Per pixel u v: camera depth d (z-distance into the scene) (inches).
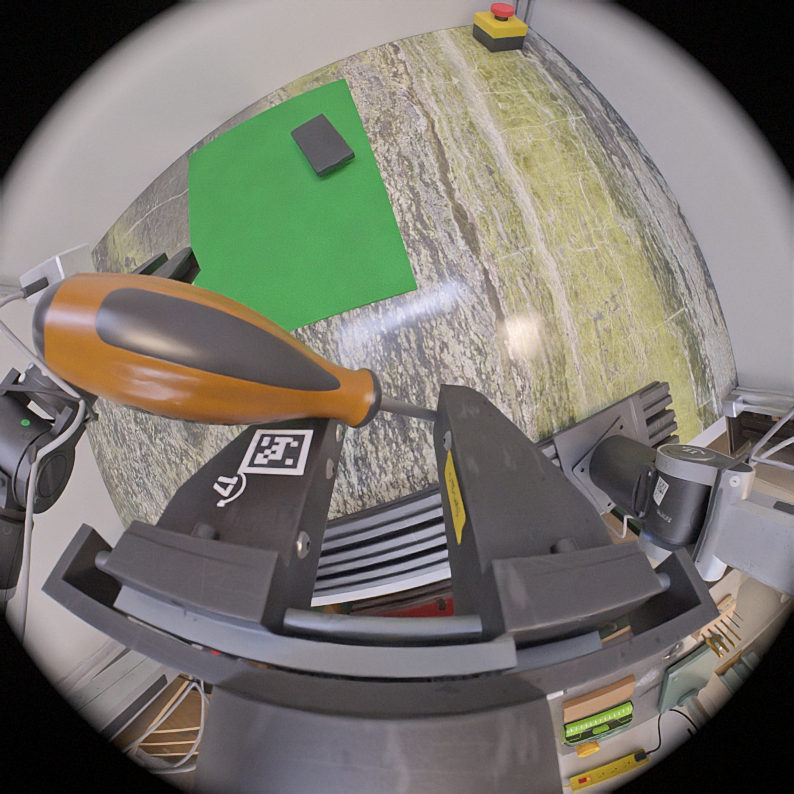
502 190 12.07
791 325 6.08
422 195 12.58
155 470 16.32
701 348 11.34
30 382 3.62
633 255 11.48
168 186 14.19
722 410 11.39
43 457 3.50
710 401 11.51
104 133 8.06
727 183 6.52
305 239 13.33
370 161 12.50
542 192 11.80
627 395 12.32
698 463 5.55
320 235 13.22
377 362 13.68
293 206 13.21
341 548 14.41
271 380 2.39
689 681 11.02
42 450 3.42
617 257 11.65
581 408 12.72
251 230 13.61
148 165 12.73
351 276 13.26
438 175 12.36
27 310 12.72
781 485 24.09
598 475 10.55
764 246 6.18
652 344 11.85
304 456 2.78
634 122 9.60
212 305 2.04
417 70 11.51
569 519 2.24
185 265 8.55
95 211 12.74
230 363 2.08
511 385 13.05
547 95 10.77
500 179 12.00
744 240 7.26
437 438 4.22
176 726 14.19
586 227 11.71
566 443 11.60
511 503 2.41
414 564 13.26
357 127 12.32
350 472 14.39
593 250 11.81
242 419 2.44
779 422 3.45
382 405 3.72
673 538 6.00
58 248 12.51
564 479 2.67
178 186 14.09
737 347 10.40
